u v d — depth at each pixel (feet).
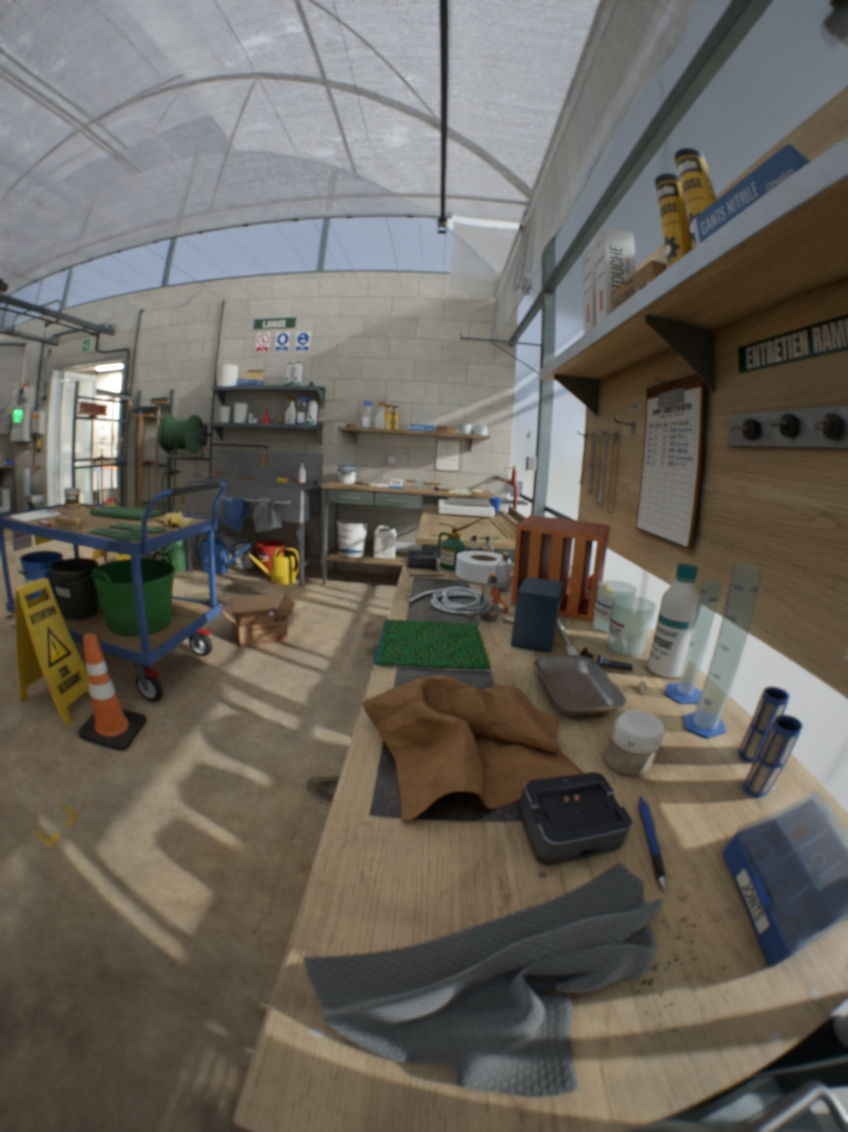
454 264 10.137
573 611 2.843
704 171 1.298
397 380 12.675
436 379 12.620
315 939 0.566
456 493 11.287
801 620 1.188
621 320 2.105
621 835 0.850
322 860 0.855
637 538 2.892
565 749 1.412
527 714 1.446
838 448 1.050
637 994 0.235
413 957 0.533
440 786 1.074
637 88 2.158
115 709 4.182
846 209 0.475
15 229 4.982
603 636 2.516
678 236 1.621
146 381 13.031
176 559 11.332
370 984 0.428
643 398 2.878
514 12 2.220
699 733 1.373
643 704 1.687
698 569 2.060
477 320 12.380
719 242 1.114
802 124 0.584
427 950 0.557
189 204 6.610
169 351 12.890
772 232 0.856
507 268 9.942
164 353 12.905
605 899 0.666
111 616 5.158
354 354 12.652
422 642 2.359
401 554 12.683
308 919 0.632
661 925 0.494
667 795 1.058
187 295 12.668
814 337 1.127
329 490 11.445
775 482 1.462
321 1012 0.293
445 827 1.028
